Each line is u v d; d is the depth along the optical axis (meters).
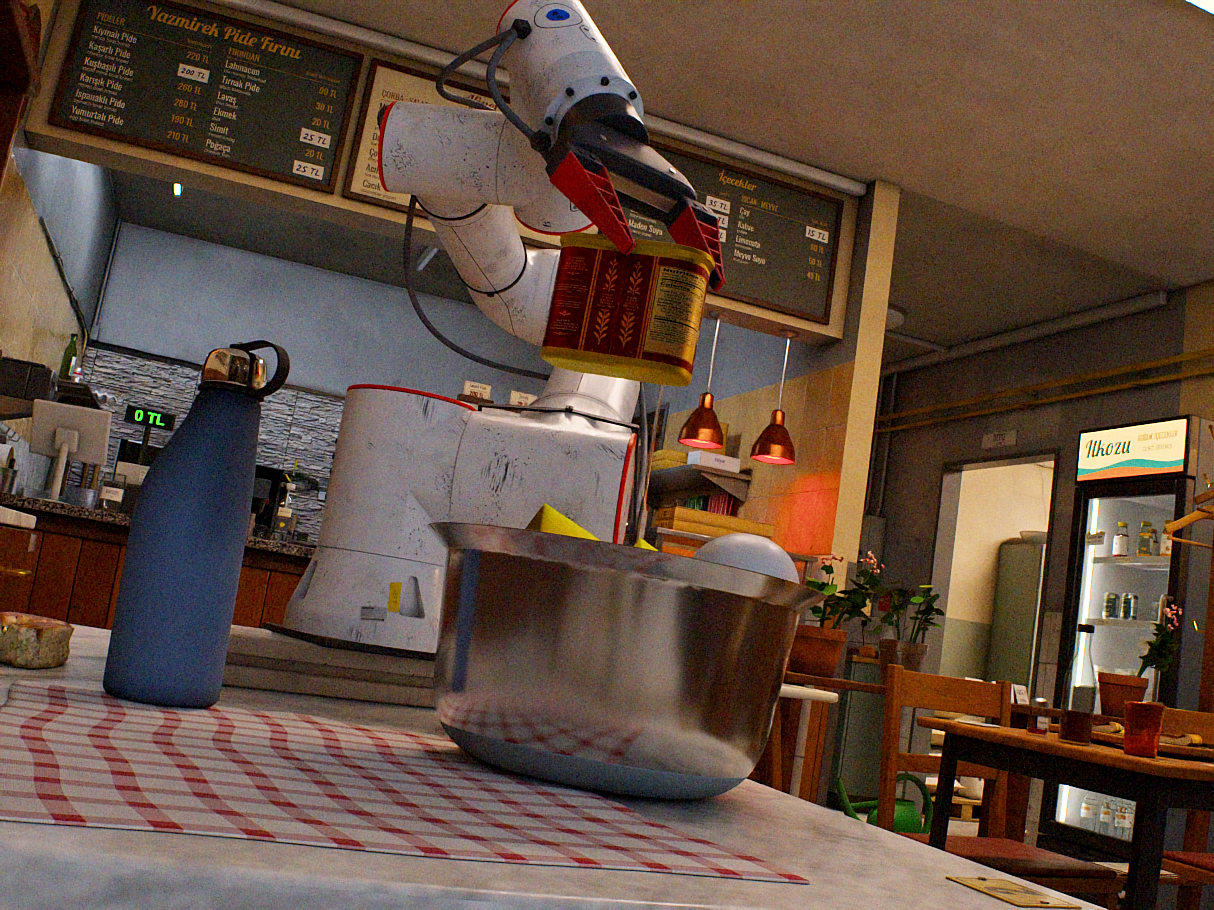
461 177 0.960
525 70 0.864
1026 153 4.258
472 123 0.954
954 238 5.224
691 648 0.591
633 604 0.585
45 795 0.378
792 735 3.044
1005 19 3.401
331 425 7.238
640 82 4.215
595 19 3.811
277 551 3.787
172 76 3.882
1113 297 5.621
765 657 0.622
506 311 1.321
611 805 0.566
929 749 6.633
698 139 4.524
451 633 0.635
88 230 5.807
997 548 7.842
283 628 0.963
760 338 5.468
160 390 6.893
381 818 0.449
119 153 3.820
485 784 0.582
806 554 4.666
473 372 7.705
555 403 1.020
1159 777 1.894
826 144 4.482
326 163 4.046
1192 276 5.161
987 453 6.498
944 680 2.968
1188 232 4.691
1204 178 4.182
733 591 0.600
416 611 0.952
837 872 0.487
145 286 7.018
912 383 7.351
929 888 0.478
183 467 0.679
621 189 0.794
